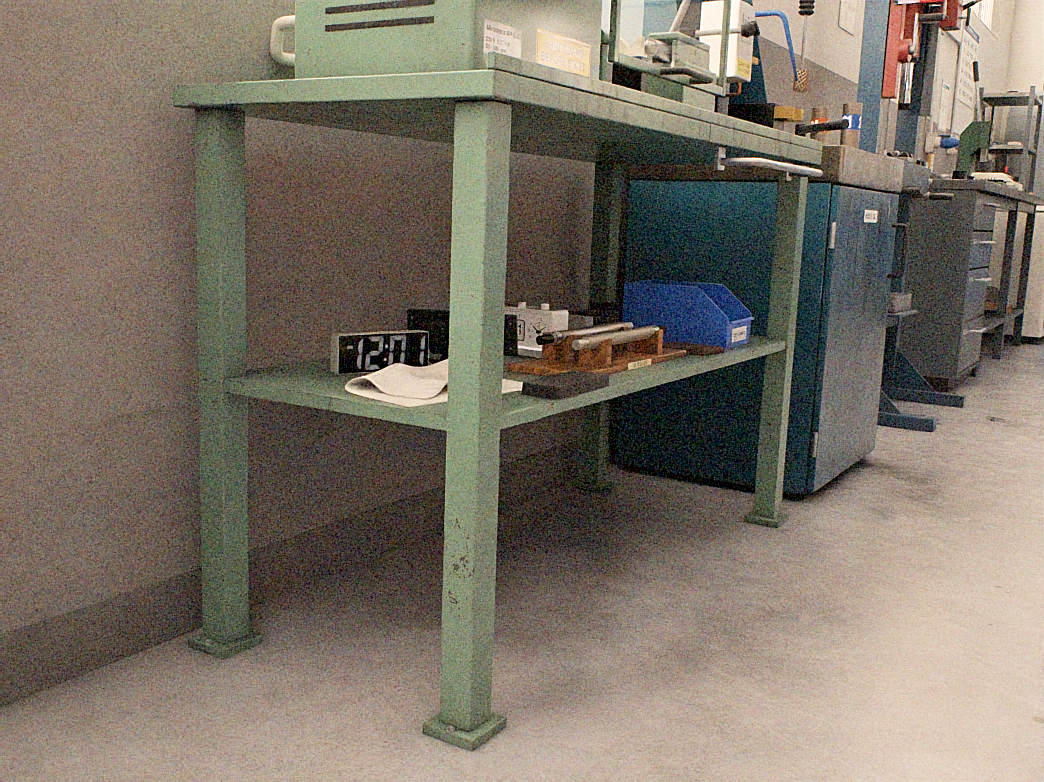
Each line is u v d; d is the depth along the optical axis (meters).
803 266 2.436
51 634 1.411
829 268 2.407
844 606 1.837
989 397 4.229
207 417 1.501
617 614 1.759
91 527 1.448
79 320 1.393
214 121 1.420
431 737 1.324
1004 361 5.435
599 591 1.864
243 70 1.582
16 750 1.255
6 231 1.291
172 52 1.468
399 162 1.923
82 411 1.414
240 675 1.478
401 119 1.490
